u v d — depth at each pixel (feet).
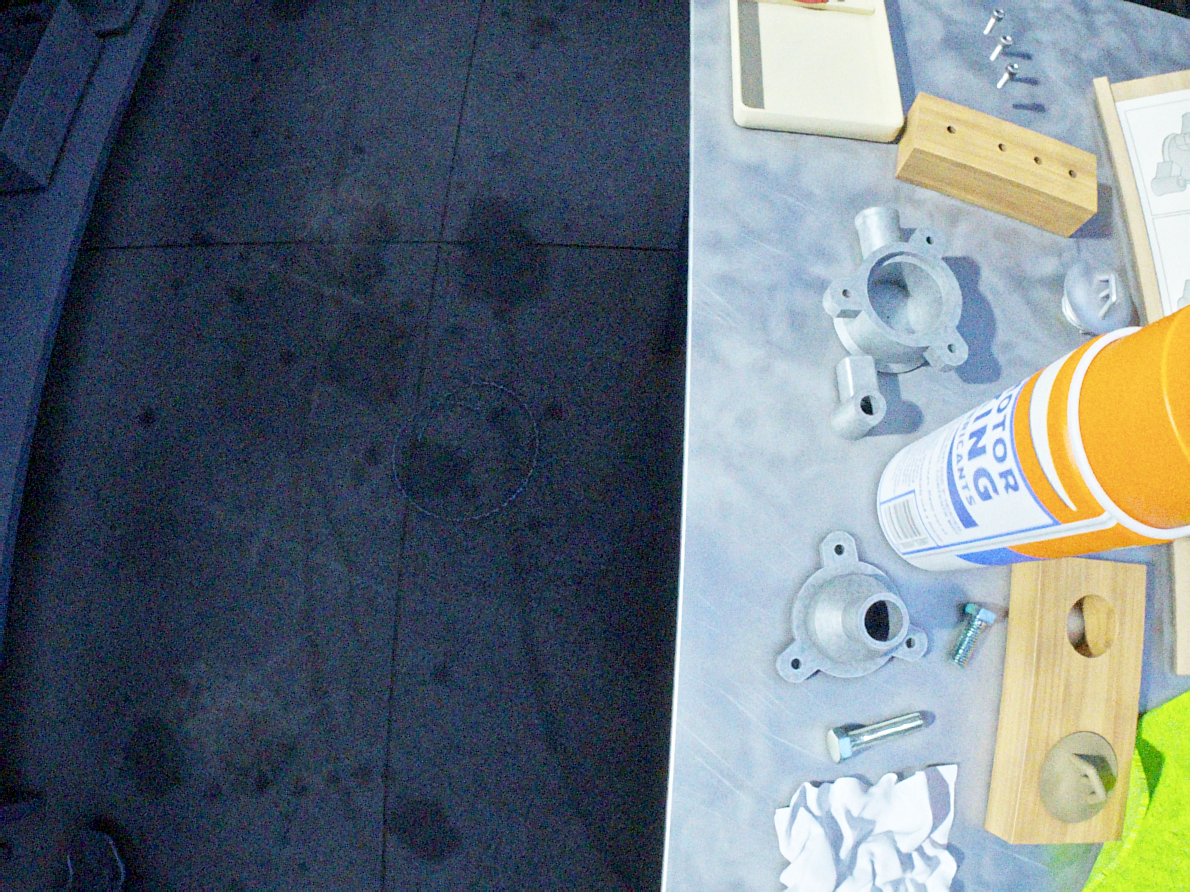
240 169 4.795
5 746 3.864
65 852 3.495
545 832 3.805
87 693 3.962
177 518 4.223
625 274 4.555
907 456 1.289
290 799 3.838
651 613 4.086
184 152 4.849
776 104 1.592
